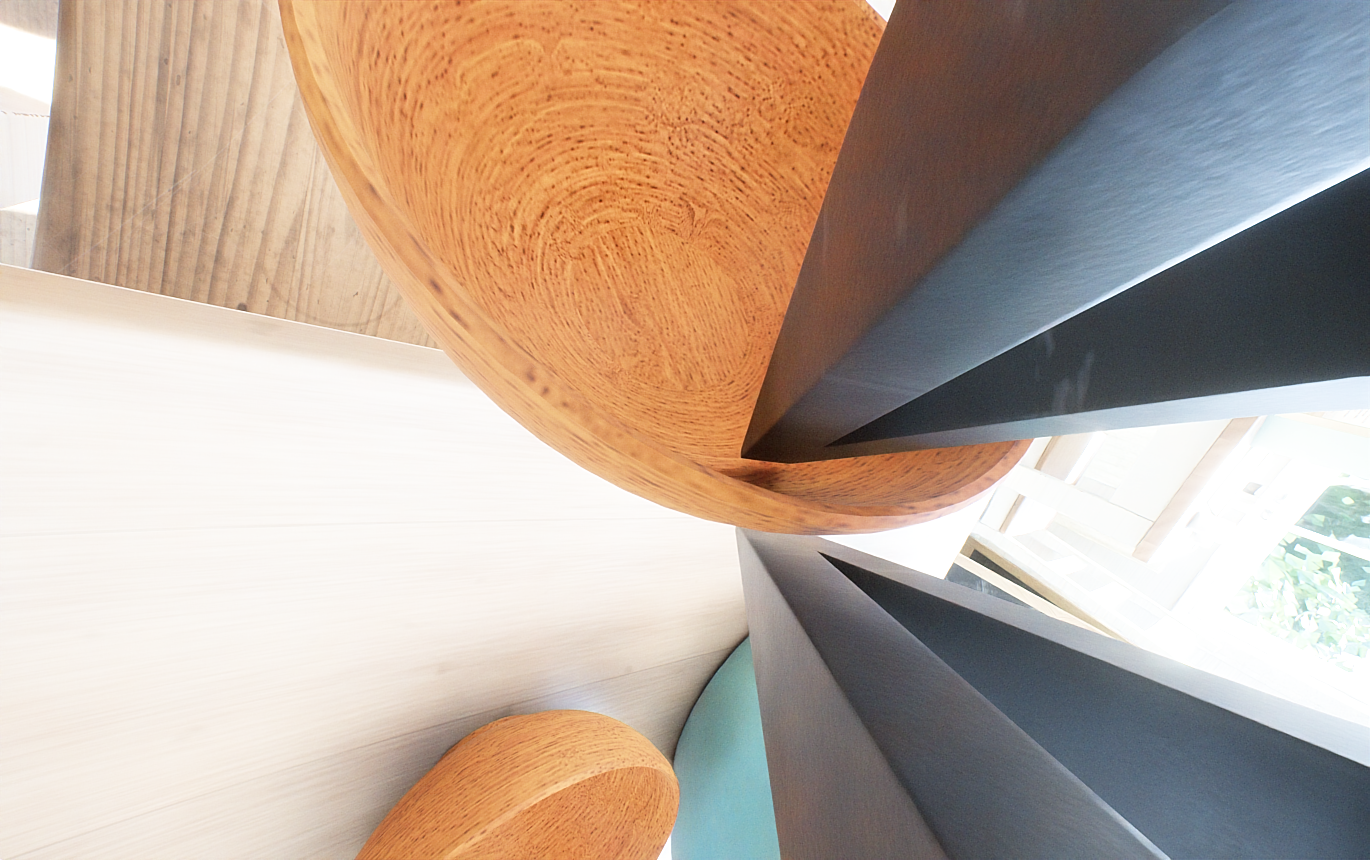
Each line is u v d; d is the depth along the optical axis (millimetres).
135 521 111
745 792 209
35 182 429
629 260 113
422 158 73
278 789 158
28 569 106
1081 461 1610
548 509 169
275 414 116
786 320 53
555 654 201
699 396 106
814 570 56
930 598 53
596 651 215
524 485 160
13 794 122
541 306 93
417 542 148
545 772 149
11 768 120
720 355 114
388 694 165
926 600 54
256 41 290
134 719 128
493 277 83
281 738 151
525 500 162
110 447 104
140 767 133
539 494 164
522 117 95
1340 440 1034
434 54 76
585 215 109
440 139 78
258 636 135
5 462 98
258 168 309
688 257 121
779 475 85
